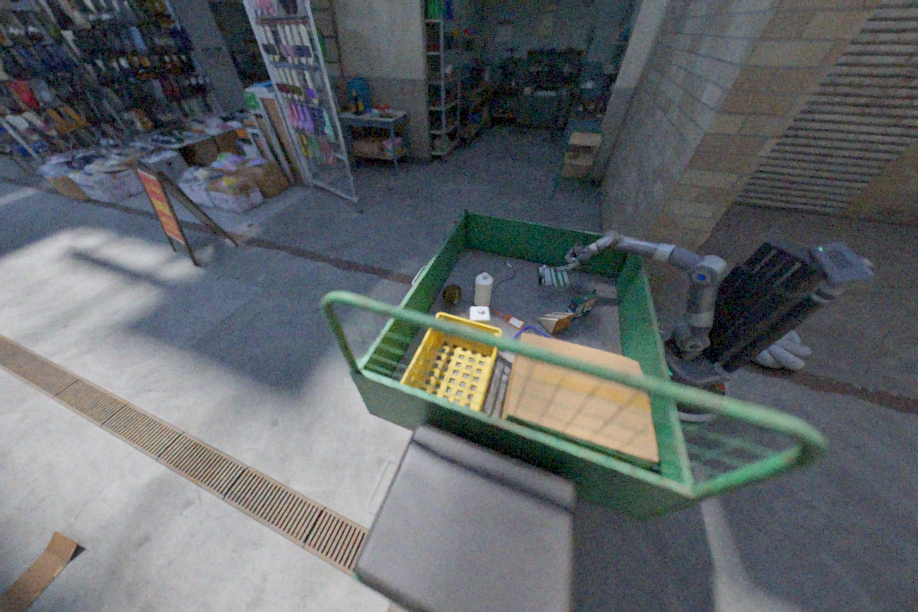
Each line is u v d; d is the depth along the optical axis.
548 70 5.599
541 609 0.581
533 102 5.893
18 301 2.387
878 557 1.198
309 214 3.461
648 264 1.914
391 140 4.201
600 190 3.864
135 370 1.891
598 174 3.880
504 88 5.919
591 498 0.877
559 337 1.367
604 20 5.105
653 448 0.770
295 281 2.544
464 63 5.362
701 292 1.161
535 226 1.635
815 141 2.960
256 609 1.106
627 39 4.098
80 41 3.737
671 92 2.015
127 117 4.334
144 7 4.062
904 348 1.962
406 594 0.599
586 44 5.388
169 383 1.819
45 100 3.495
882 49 2.458
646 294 1.195
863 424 1.594
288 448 1.530
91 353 1.995
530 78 5.944
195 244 2.999
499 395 1.154
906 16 2.317
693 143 1.477
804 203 3.310
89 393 1.779
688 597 1.119
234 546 1.242
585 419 0.826
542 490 0.730
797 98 1.208
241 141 3.940
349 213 3.471
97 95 3.896
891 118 2.690
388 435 1.575
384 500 0.723
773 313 1.111
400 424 1.075
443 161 4.723
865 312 2.209
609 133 3.537
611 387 0.899
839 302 2.291
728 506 1.329
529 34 5.578
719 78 1.378
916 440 1.531
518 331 1.396
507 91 6.319
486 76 5.688
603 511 1.320
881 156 2.863
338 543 1.321
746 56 1.196
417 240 3.016
